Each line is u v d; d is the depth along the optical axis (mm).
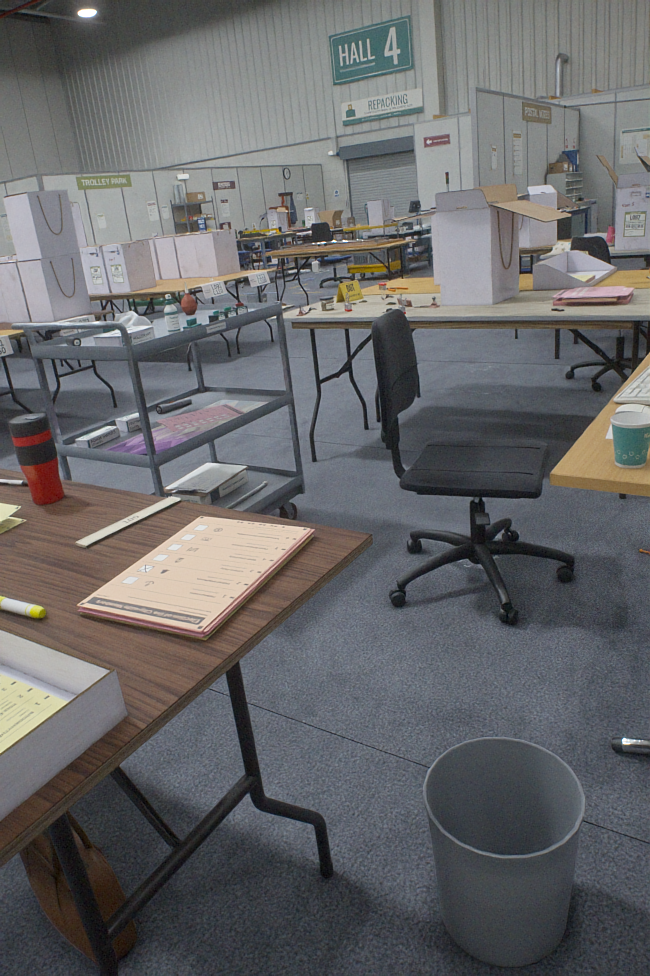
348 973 1218
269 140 22007
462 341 6283
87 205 14611
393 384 2148
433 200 14903
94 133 25786
